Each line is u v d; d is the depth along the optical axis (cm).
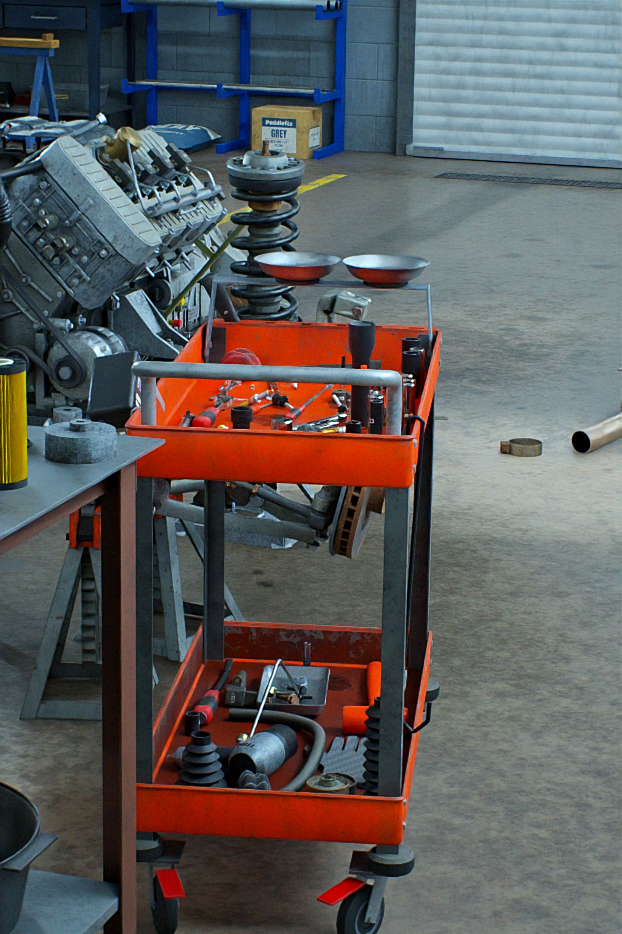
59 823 406.9
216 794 357.1
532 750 443.9
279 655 435.0
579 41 1280.1
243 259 573.3
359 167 1273.7
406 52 1309.8
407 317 860.2
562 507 611.0
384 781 354.3
